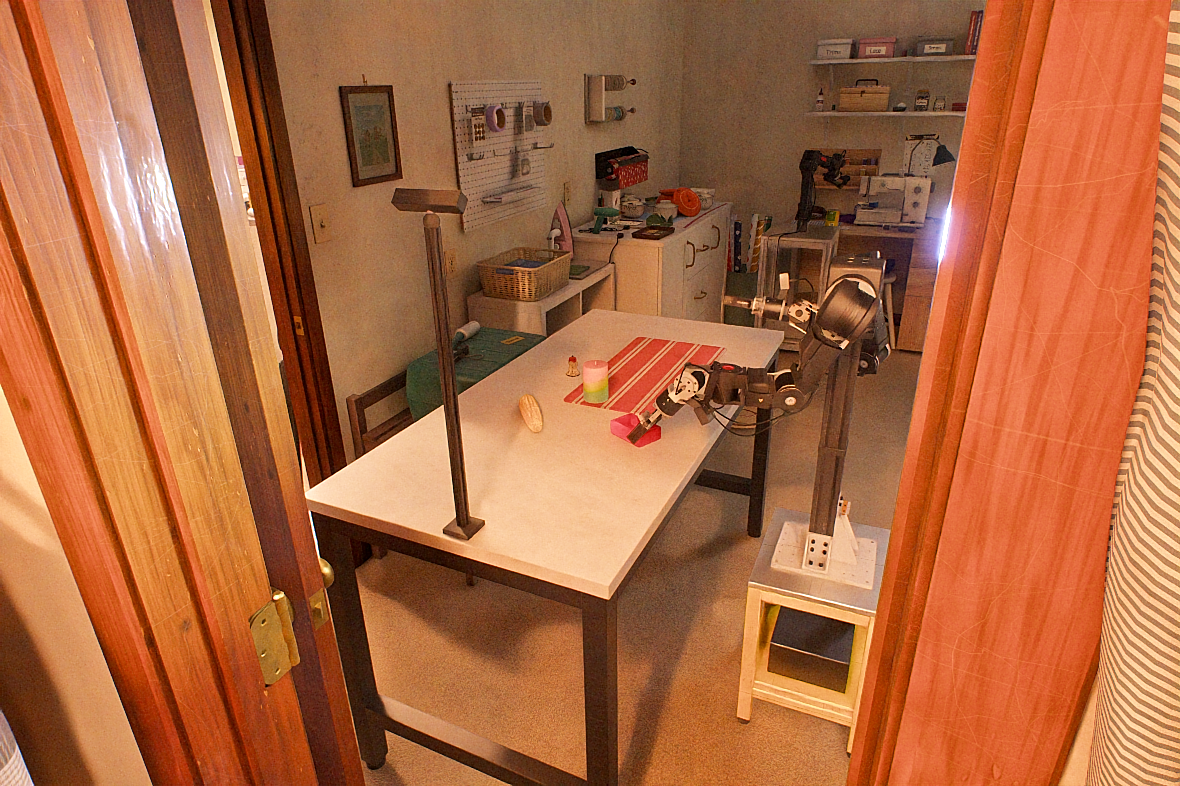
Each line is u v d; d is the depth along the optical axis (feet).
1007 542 0.866
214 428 2.106
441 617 7.702
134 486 1.909
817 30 14.890
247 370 2.791
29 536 2.137
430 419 6.055
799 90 15.451
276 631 2.438
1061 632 0.871
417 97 8.282
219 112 2.471
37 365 1.688
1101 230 0.710
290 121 6.720
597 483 5.033
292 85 6.679
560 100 11.364
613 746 4.682
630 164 13.263
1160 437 0.325
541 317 9.314
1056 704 0.908
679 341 7.735
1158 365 0.333
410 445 5.625
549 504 4.795
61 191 1.640
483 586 8.164
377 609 7.842
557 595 4.262
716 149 16.645
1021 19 0.802
